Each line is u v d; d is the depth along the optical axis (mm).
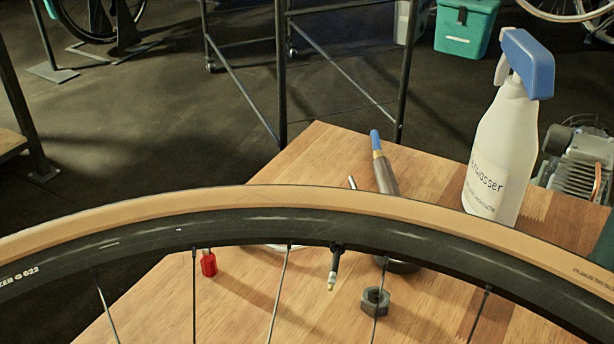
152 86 2770
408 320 533
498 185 591
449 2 2883
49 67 2945
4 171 2174
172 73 2892
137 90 2736
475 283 378
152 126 2446
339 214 419
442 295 559
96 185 2090
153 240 403
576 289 354
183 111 2554
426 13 3200
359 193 429
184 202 425
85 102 2640
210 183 2091
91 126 2453
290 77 2834
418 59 2996
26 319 1569
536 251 376
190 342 516
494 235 390
